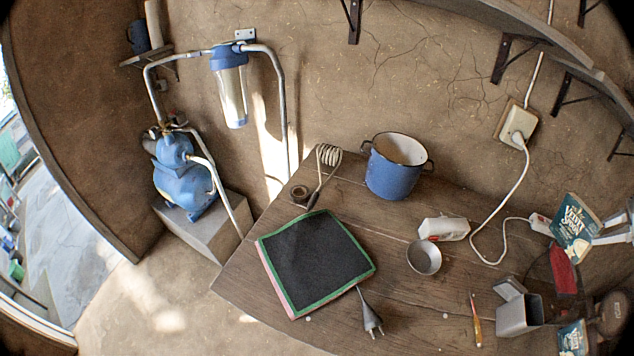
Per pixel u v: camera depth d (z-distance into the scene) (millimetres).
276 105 735
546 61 236
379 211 519
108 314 767
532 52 251
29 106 260
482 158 513
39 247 872
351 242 440
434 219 430
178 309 933
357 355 278
